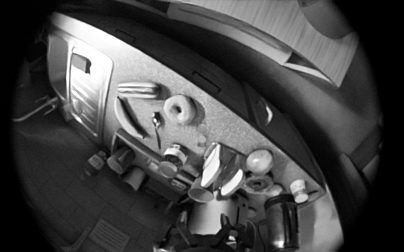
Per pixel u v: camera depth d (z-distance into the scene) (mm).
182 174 494
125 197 559
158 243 138
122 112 413
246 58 1004
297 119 1126
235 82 876
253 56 979
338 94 856
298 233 308
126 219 488
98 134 561
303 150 626
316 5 171
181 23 972
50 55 414
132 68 352
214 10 318
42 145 425
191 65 572
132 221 496
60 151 485
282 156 372
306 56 307
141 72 352
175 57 540
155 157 485
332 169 1142
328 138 1096
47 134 475
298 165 374
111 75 379
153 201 623
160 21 992
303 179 394
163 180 577
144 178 583
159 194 581
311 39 273
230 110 346
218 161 330
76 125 601
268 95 1107
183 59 583
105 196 505
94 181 518
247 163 374
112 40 317
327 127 1048
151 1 894
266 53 821
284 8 254
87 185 484
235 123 361
